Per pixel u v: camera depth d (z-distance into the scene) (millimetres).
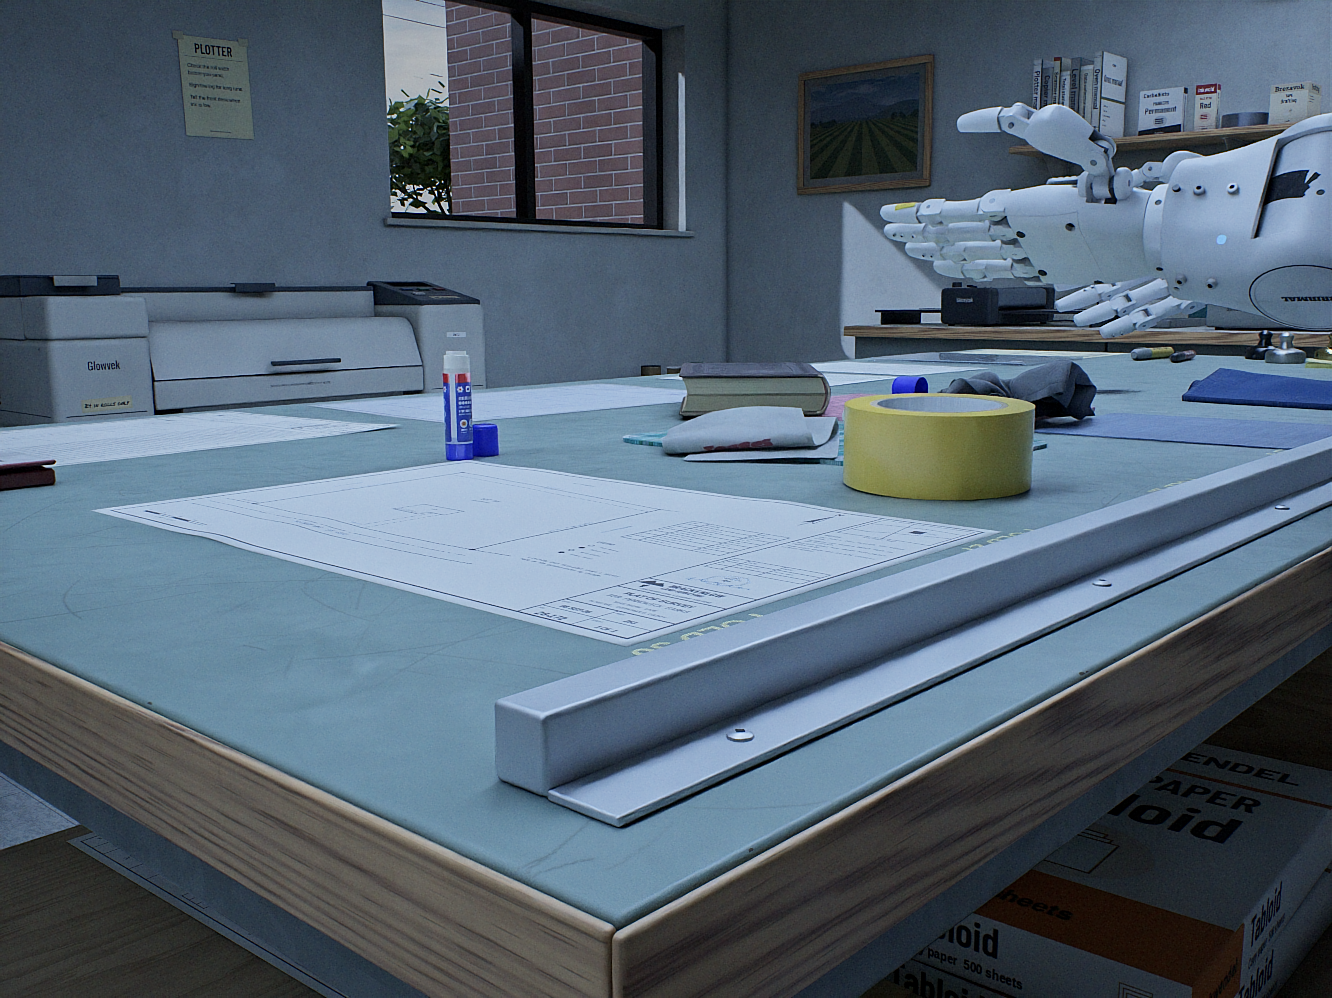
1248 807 1024
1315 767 1194
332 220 4032
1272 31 3925
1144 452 951
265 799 335
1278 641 552
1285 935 937
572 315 4856
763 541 624
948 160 4727
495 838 288
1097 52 4079
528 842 286
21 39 3290
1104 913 852
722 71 5347
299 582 544
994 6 4526
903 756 337
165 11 3562
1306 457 760
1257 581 537
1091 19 4299
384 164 4154
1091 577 530
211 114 3692
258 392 3232
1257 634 528
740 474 853
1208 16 4045
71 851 1196
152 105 3564
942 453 737
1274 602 541
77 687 410
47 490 805
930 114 4733
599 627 467
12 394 3011
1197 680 479
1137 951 803
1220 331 3485
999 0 4511
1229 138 3891
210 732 362
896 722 363
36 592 529
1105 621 471
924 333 4097
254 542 629
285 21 3837
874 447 758
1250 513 676
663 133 5295
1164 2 4131
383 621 479
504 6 4607
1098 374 1804
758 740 341
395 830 296
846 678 395
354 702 384
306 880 325
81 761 416
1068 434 1066
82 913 1076
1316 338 3313
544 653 435
